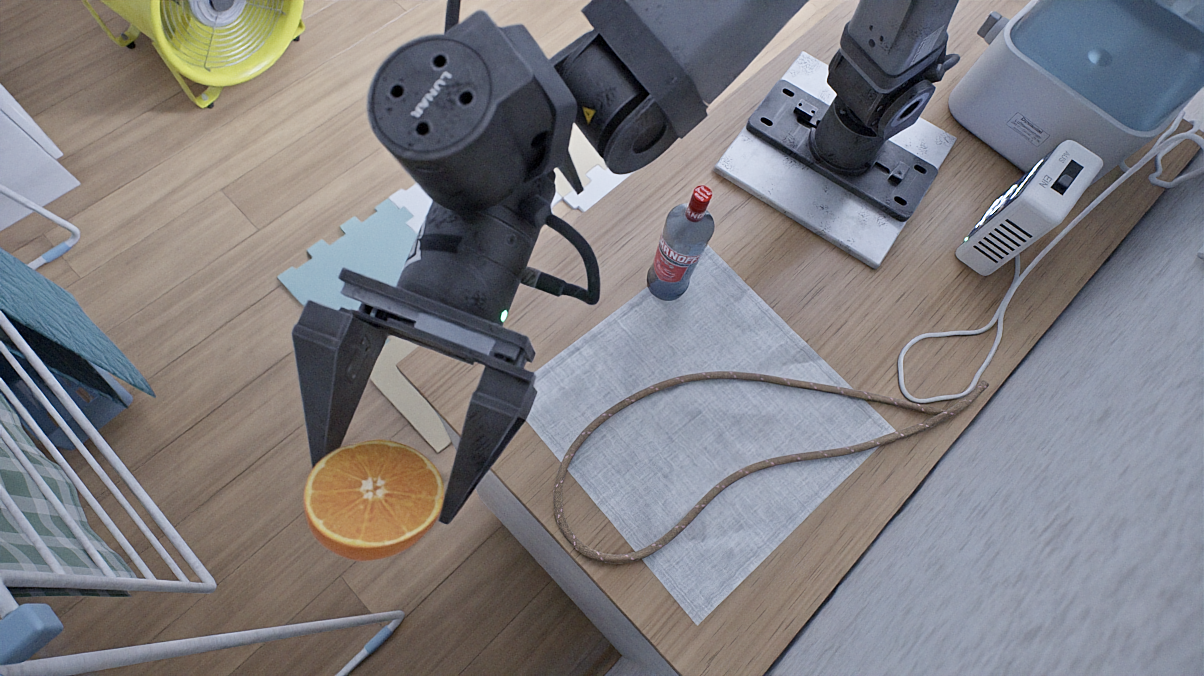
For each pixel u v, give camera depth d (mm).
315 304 351
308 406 368
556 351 631
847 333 660
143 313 1443
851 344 656
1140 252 654
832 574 579
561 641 1279
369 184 1594
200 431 1366
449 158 295
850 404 633
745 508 591
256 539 1303
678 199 699
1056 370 576
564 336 637
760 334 650
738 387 630
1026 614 334
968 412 640
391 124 300
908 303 676
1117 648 269
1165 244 614
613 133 369
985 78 700
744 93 754
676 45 354
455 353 363
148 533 715
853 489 606
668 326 647
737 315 656
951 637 373
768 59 1818
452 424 599
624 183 701
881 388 642
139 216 1521
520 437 600
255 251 1512
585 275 661
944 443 627
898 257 694
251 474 1344
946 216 716
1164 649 251
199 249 1504
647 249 676
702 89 372
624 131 366
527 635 1278
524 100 303
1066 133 676
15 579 469
